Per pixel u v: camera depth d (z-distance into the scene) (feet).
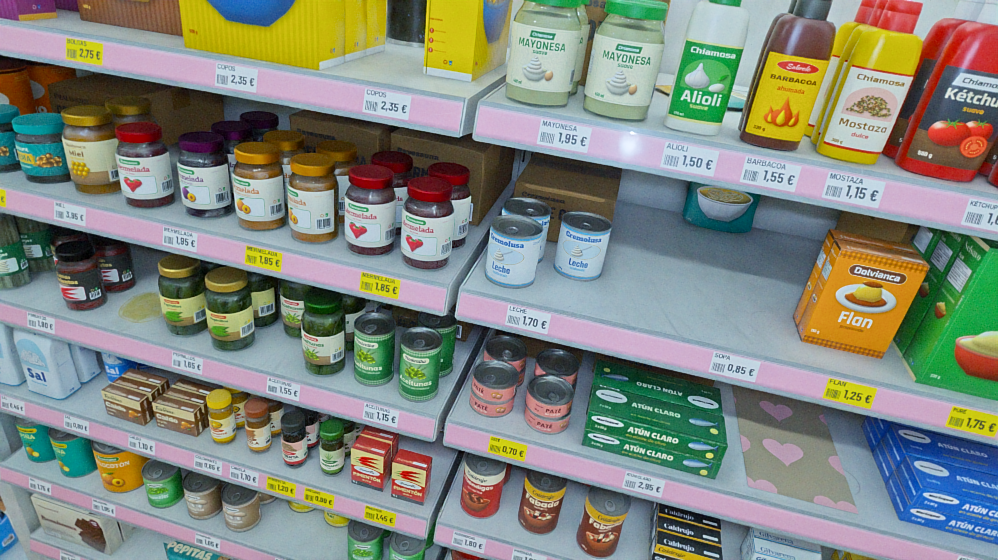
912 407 2.397
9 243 3.464
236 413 3.782
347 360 3.372
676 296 2.855
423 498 3.473
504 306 2.646
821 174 2.092
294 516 4.231
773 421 3.338
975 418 2.358
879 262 2.389
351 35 2.648
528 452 2.991
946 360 2.369
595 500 3.246
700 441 2.816
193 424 3.697
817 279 2.599
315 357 3.148
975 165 2.066
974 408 2.351
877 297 2.454
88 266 3.390
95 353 4.062
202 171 2.845
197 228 2.870
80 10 2.818
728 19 2.039
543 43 2.197
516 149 3.942
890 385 2.394
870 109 2.057
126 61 2.522
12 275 3.537
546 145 2.256
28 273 3.636
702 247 3.408
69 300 3.418
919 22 3.112
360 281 2.756
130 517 4.136
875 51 1.985
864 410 2.439
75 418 3.787
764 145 2.175
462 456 4.143
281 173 2.896
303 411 3.604
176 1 2.684
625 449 2.945
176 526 4.070
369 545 3.840
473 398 3.112
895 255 2.405
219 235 2.854
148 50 2.493
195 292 3.291
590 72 2.278
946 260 2.405
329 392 3.144
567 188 3.113
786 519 2.804
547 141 2.252
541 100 2.306
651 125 2.286
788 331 2.691
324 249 2.848
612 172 3.450
